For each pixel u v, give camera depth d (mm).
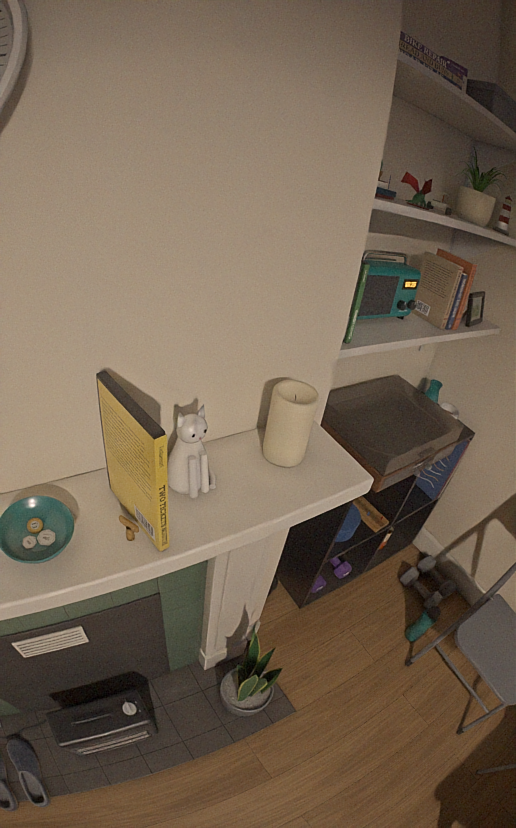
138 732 869
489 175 897
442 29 661
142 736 922
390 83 430
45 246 373
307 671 1294
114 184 372
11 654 705
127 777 842
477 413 1436
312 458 667
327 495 602
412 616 1511
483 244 1118
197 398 612
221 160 414
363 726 1102
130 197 391
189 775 909
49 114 285
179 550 492
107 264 425
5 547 416
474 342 1382
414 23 629
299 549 1430
